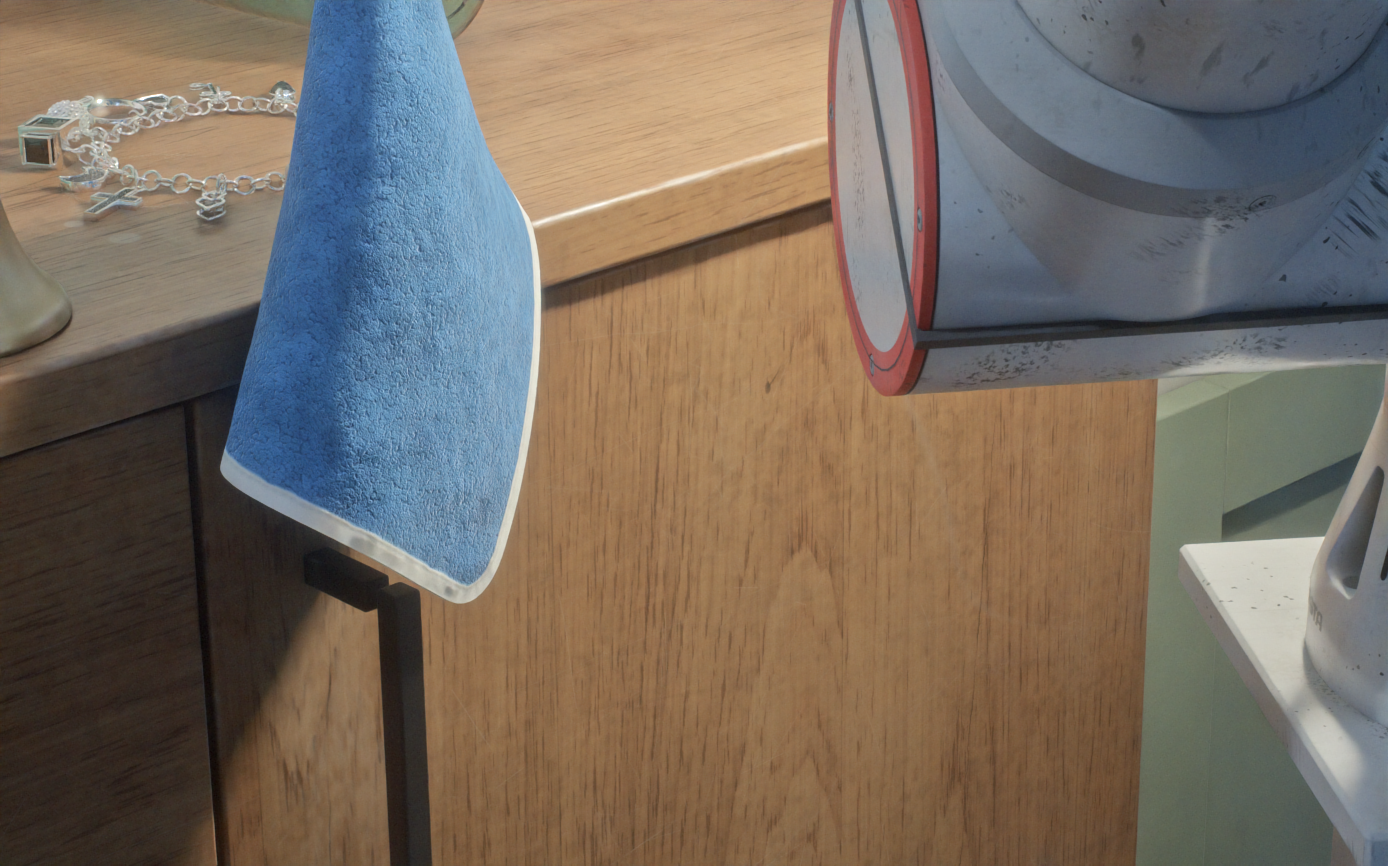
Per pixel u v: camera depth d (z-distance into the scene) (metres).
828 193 1.096
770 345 1.104
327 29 0.904
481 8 1.255
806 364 1.120
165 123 1.109
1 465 0.893
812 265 1.109
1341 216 0.751
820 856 1.198
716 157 1.066
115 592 0.932
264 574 0.971
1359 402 1.507
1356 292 0.764
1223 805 1.530
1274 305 0.762
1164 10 0.665
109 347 0.902
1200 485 1.432
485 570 0.966
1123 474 1.271
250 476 0.909
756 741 1.154
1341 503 0.874
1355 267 0.758
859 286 0.816
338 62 0.902
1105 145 0.699
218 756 0.978
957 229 0.736
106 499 0.921
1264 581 0.920
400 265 0.912
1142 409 1.268
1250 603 0.906
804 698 1.167
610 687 1.092
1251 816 1.551
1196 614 1.457
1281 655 0.875
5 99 1.139
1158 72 0.684
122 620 0.937
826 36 1.211
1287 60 0.679
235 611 0.966
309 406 0.905
